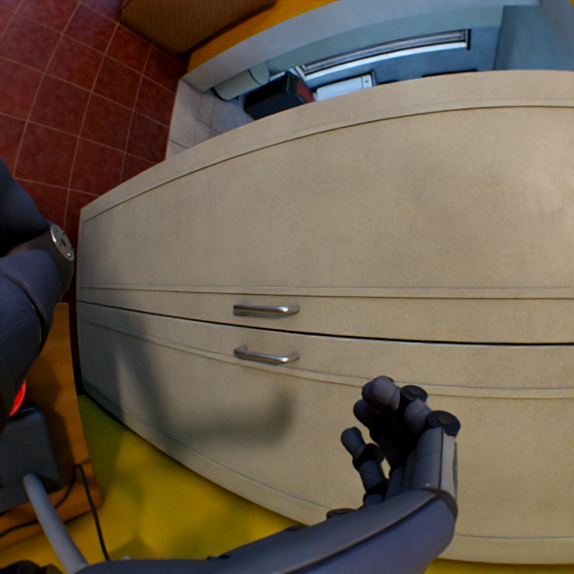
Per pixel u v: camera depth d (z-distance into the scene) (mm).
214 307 486
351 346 361
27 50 574
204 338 499
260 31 1056
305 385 393
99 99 948
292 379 404
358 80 2780
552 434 219
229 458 471
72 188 910
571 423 207
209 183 501
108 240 727
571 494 187
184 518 396
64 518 288
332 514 111
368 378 347
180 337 536
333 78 2891
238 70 1350
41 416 272
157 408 590
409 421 94
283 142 419
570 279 223
